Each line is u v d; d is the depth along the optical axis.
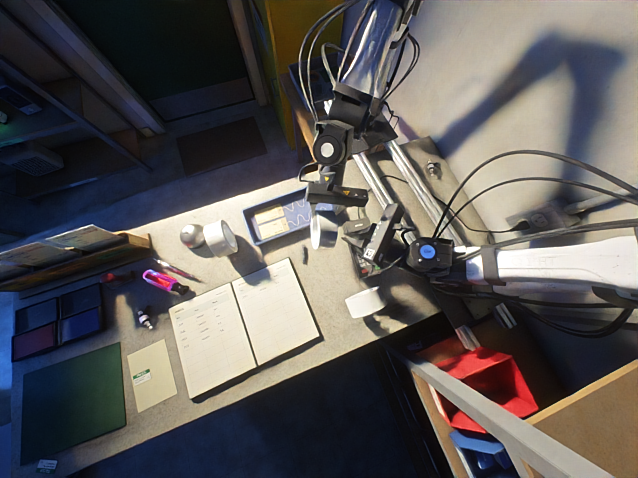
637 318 0.433
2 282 0.533
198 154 1.832
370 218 0.701
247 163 1.827
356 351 1.442
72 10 1.143
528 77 0.476
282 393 1.362
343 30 1.124
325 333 0.599
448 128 0.718
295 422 1.321
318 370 1.404
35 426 0.520
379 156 0.769
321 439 1.301
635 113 0.360
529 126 0.505
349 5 0.342
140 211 1.678
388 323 0.611
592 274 0.261
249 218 0.686
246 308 0.600
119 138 1.721
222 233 0.563
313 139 1.020
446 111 0.703
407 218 0.704
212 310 0.596
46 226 1.623
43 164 1.523
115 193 1.715
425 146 0.787
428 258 0.354
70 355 0.566
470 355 0.630
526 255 0.317
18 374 0.551
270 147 1.879
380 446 1.299
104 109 1.563
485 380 0.636
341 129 0.355
